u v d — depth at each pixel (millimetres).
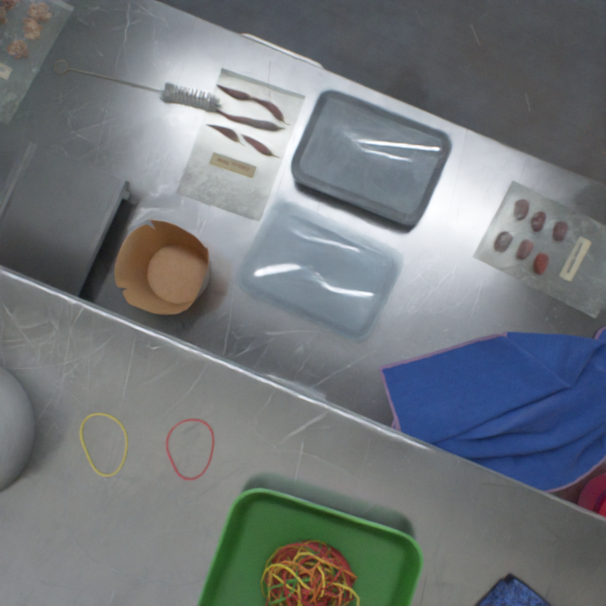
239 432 725
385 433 725
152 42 1314
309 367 1305
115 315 729
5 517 724
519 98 2176
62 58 1314
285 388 726
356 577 691
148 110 1312
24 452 706
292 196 1310
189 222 1309
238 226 1309
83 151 1311
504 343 1291
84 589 723
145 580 723
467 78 2177
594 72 2177
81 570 723
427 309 1307
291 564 695
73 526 724
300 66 1313
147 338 726
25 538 724
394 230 1309
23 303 727
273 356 1306
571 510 724
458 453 1291
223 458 725
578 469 1301
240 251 1308
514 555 723
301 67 1313
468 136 1311
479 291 1307
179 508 724
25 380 726
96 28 1314
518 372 1297
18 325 727
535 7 2180
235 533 715
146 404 725
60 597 723
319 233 1309
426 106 2175
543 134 2174
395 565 718
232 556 718
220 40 1314
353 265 1308
